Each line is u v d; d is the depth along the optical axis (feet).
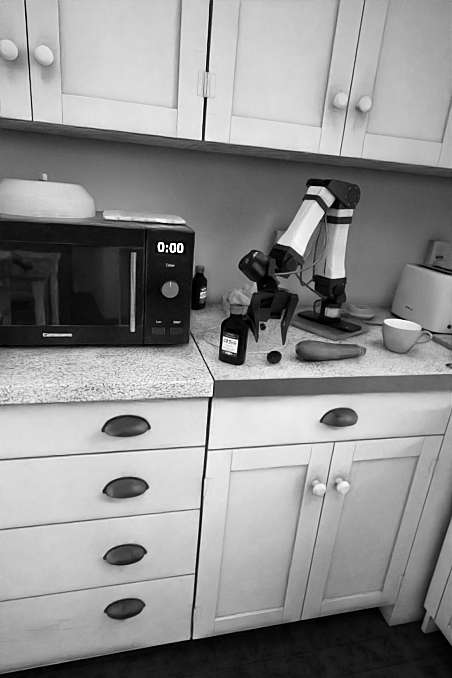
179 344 3.654
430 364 3.707
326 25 3.337
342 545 4.085
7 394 2.726
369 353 3.839
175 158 4.363
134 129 3.253
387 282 5.444
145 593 3.683
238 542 3.760
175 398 3.105
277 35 3.282
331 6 3.301
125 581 3.585
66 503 3.194
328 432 3.539
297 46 3.340
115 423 3.015
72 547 3.342
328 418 3.439
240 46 3.249
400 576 4.403
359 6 3.323
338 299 4.236
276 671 4.134
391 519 4.121
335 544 4.058
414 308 4.686
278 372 3.270
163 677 4.002
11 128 3.769
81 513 3.254
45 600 3.457
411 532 4.214
